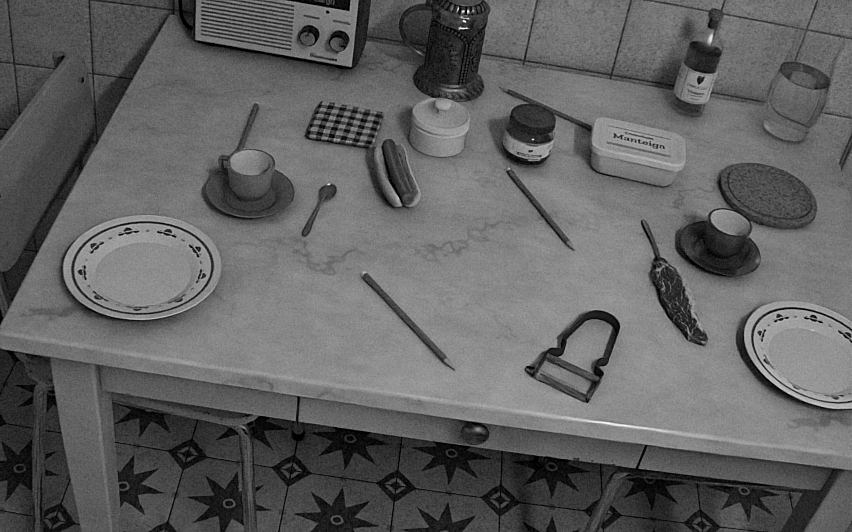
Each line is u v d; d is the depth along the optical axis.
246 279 1.321
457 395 1.224
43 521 1.794
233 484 2.015
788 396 1.291
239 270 1.332
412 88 1.701
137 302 1.259
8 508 1.898
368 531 1.978
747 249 1.484
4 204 1.406
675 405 1.256
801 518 1.415
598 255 1.447
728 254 1.445
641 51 1.807
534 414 1.220
